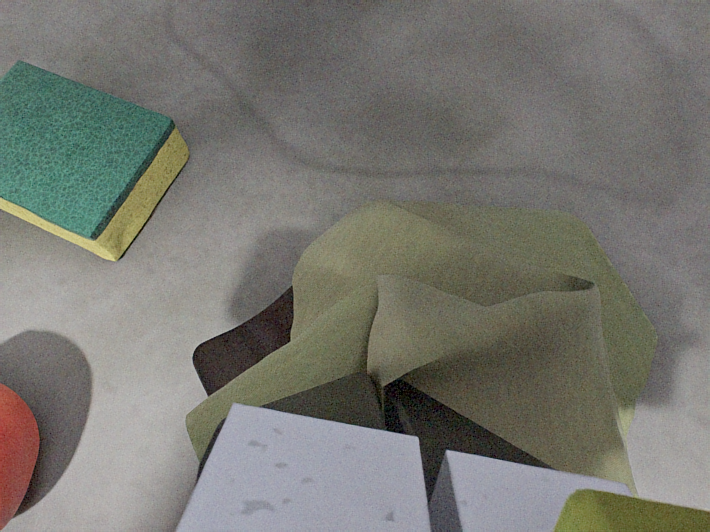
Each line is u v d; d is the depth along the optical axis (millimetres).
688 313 196
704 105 231
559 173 221
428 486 72
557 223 197
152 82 248
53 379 196
